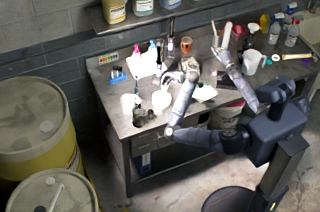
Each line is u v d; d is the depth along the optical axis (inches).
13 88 97.87
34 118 92.07
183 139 79.70
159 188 125.07
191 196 123.59
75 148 102.80
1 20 87.45
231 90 104.84
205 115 123.52
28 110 93.52
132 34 107.19
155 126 96.66
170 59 111.68
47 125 89.84
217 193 113.16
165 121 97.71
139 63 107.62
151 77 107.05
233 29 114.17
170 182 126.53
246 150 78.20
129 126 96.44
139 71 108.04
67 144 95.74
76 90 113.90
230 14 118.01
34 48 96.86
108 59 108.70
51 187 86.96
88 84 114.18
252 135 74.02
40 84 99.01
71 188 86.96
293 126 74.15
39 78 98.49
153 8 94.51
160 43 95.58
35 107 94.16
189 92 81.78
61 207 84.03
